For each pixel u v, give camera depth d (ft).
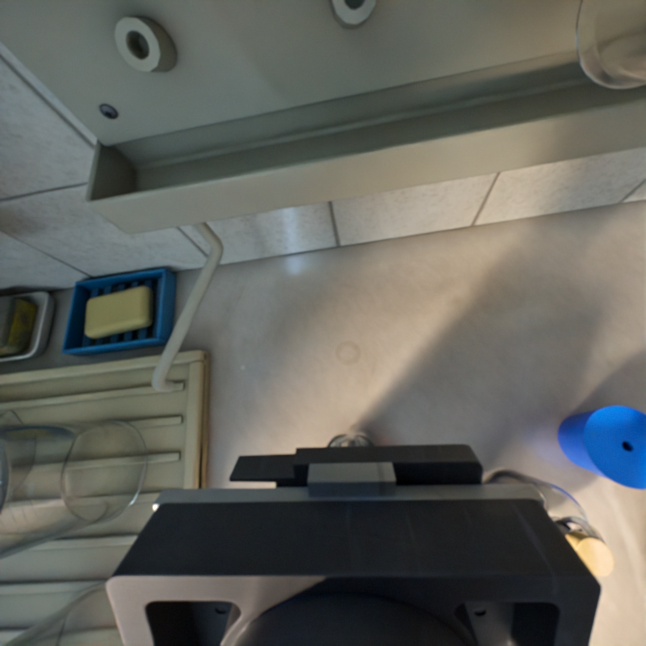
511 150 0.566
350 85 0.585
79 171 0.771
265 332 1.150
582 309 1.017
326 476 0.269
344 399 1.034
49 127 0.658
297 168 0.561
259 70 0.546
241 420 1.060
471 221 1.131
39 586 0.933
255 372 1.107
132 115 0.602
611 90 0.628
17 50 0.488
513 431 0.935
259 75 0.554
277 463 0.308
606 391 0.934
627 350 0.961
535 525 0.231
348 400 1.031
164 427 1.045
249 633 0.209
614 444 0.758
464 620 0.220
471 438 0.945
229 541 0.232
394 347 1.065
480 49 0.546
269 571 0.209
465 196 0.995
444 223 1.128
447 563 0.208
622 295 1.014
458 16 0.497
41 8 0.444
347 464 0.281
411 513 0.246
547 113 0.632
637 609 0.774
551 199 1.049
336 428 1.009
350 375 1.056
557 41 0.545
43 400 1.128
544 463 0.898
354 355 1.076
